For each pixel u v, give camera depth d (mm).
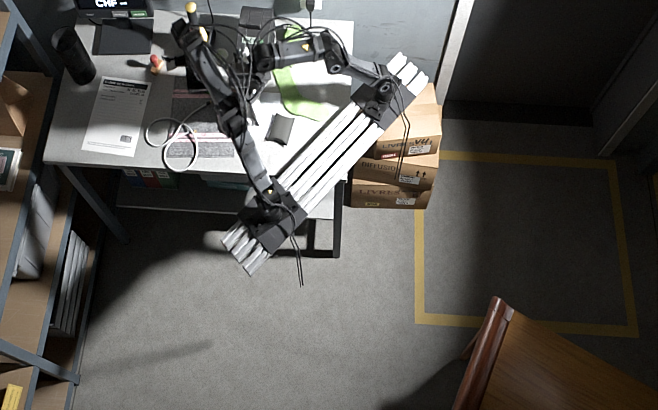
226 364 2849
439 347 2886
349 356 2867
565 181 3208
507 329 2142
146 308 2943
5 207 2232
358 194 3001
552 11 2732
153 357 2858
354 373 2839
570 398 2058
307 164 2195
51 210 2567
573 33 2849
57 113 2297
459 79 3211
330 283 2996
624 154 3256
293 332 2907
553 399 2056
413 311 2948
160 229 3093
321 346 2883
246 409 2776
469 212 3140
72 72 2270
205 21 2458
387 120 2243
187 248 3057
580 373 2088
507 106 3373
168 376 2827
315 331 2909
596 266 3038
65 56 2184
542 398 2057
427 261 3041
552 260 3048
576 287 2998
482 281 3006
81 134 2265
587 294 2985
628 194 3183
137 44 2392
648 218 3134
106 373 2830
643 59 2805
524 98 3325
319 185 2152
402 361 2861
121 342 2883
